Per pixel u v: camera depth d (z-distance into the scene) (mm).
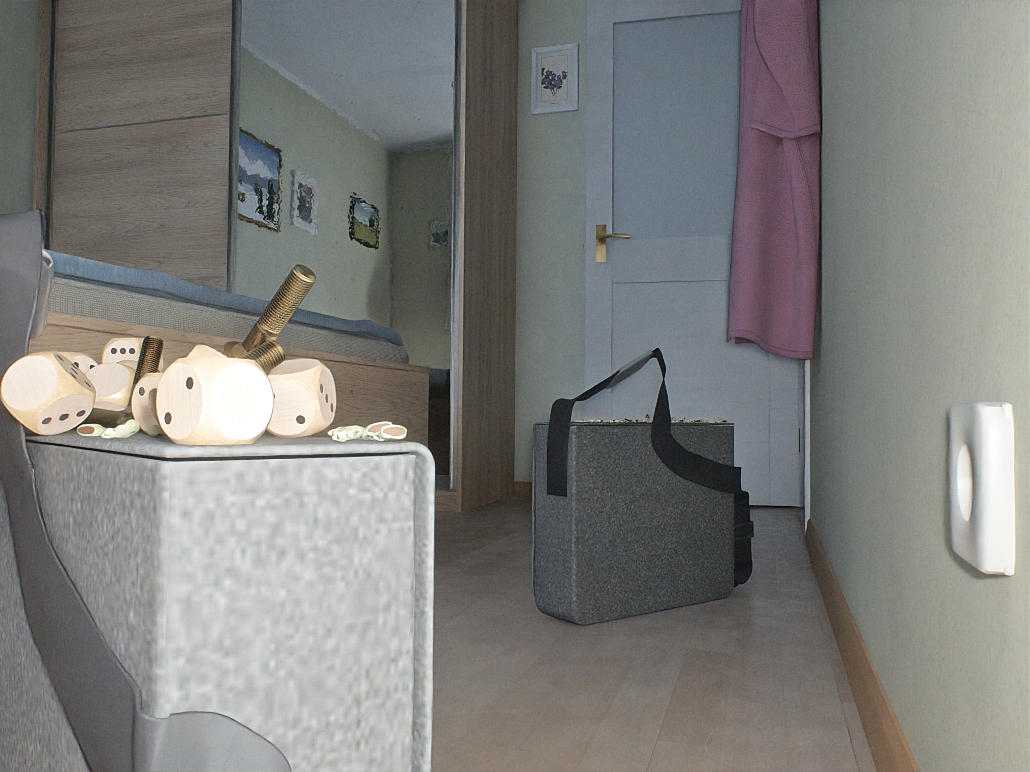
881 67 876
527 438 3531
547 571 1380
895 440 786
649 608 1430
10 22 3425
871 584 969
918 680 669
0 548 477
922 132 647
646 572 1428
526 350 3546
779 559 1990
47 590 372
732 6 3222
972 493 469
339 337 1805
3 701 455
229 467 288
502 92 3375
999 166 434
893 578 800
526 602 1511
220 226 3301
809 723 925
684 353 3229
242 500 290
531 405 3531
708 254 3209
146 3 3442
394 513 328
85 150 3505
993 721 448
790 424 3121
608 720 929
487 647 1216
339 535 313
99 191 3477
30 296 421
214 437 288
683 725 916
